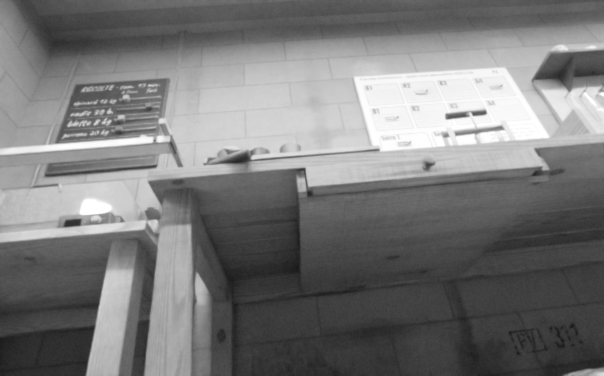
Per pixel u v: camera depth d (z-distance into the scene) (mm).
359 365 1323
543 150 969
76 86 2107
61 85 2137
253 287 1402
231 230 1125
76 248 1005
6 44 1917
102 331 858
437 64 2268
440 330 1393
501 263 1463
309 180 887
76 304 1326
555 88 2123
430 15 2514
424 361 1332
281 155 1610
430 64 2267
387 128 1943
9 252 984
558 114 2005
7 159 1432
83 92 2080
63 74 2191
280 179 944
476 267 1453
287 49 2337
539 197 1174
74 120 1959
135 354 1336
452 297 1464
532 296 1467
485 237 1176
